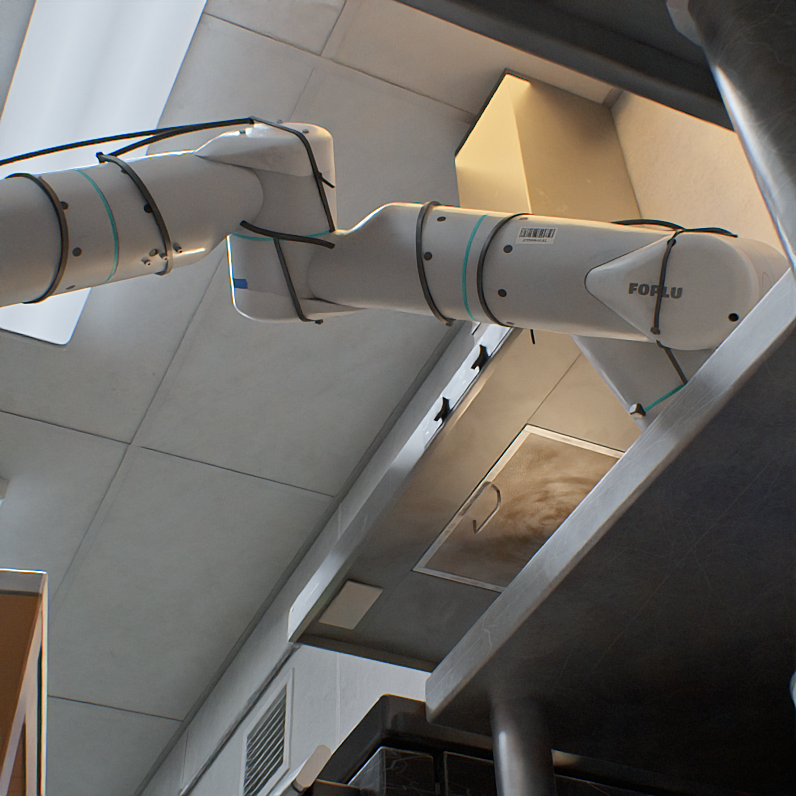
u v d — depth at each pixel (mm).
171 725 4255
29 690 661
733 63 481
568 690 954
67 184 1070
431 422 1692
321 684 3180
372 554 1867
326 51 2531
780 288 725
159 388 3163
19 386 3153
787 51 465
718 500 806
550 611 885
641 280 1058
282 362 3118
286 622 3606
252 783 3498
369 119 2645
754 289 1039
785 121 439
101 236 1072
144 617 3833
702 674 943
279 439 3309
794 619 898
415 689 2644
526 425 1685
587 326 1111
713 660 931
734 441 768
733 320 1043
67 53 2441
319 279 1202
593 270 1085
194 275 2922
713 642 915
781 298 721
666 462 781
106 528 3540
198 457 3348
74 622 3839
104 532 3552
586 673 939
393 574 1902
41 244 1040
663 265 1046
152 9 2383
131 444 3301
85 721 4220
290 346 3082
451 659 974
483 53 2549
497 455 1724
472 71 2576
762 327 729
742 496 804
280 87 2590
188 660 3996
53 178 1073
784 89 450
